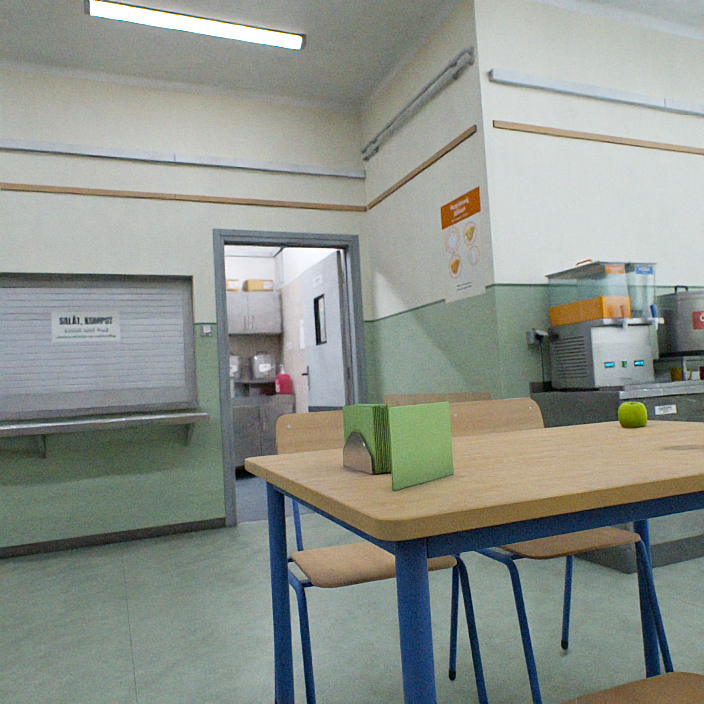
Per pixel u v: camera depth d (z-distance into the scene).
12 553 3.661
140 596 2.802
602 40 3.665
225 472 4.174
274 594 1.345
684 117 3.888
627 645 2.010
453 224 3.587
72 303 4.055
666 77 3.853
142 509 3.964
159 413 4.051
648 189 3.716
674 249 3.761
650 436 1.361
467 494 0.800
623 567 2.733
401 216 4.204
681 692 0.841
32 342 3.946
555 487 0.813
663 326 3.283
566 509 0.765
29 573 3.295
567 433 1.542
